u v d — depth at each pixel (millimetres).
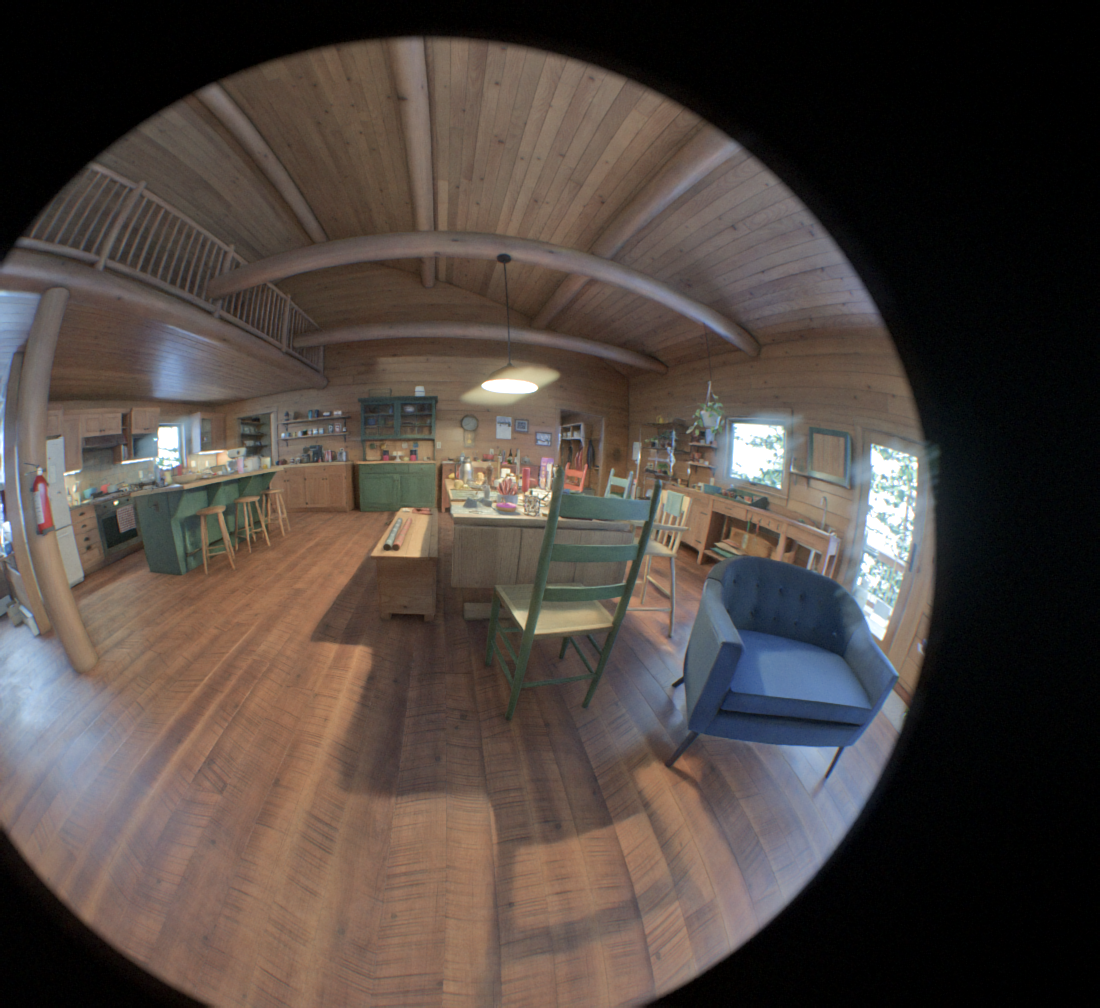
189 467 4639
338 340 3681
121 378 1958
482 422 5153
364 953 207
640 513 779
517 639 1681
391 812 705
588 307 3212
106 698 802
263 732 963
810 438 994
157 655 1256
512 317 4450
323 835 589
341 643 1635
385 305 4474
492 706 1188
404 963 184
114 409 2342
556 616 1069
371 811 703
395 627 1821
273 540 3589
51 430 1236
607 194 996
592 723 1015
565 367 4700
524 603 1179
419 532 2241
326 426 5270
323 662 1459
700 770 598
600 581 1389
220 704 1054
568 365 4681
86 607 1501
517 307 4252
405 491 5159
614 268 1468
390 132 820
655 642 1492
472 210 2067
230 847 447
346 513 5177
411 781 832
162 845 326
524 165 1049
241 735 920
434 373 4903
